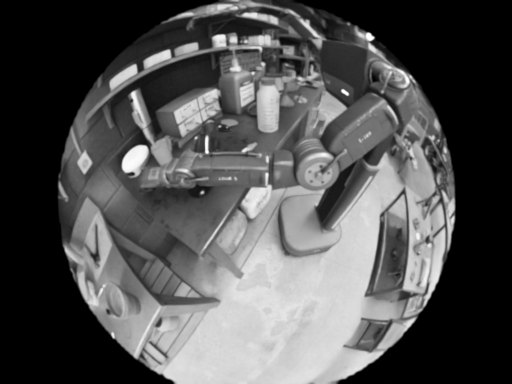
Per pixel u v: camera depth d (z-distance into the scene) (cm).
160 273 89.5
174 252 121.4
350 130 22.6
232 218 91.3
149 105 56.9
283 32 109.1
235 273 88.1
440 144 124.0
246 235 107.5
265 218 114.4
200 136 45.4
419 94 151.9
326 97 324.8
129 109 46.8
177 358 60.4
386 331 36.3
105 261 33.7
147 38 21.1
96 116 29.1
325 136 28.0
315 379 44.1
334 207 84.7
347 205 74.2
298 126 119.7
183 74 63.4
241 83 60.3
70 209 26.4
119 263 34.6
